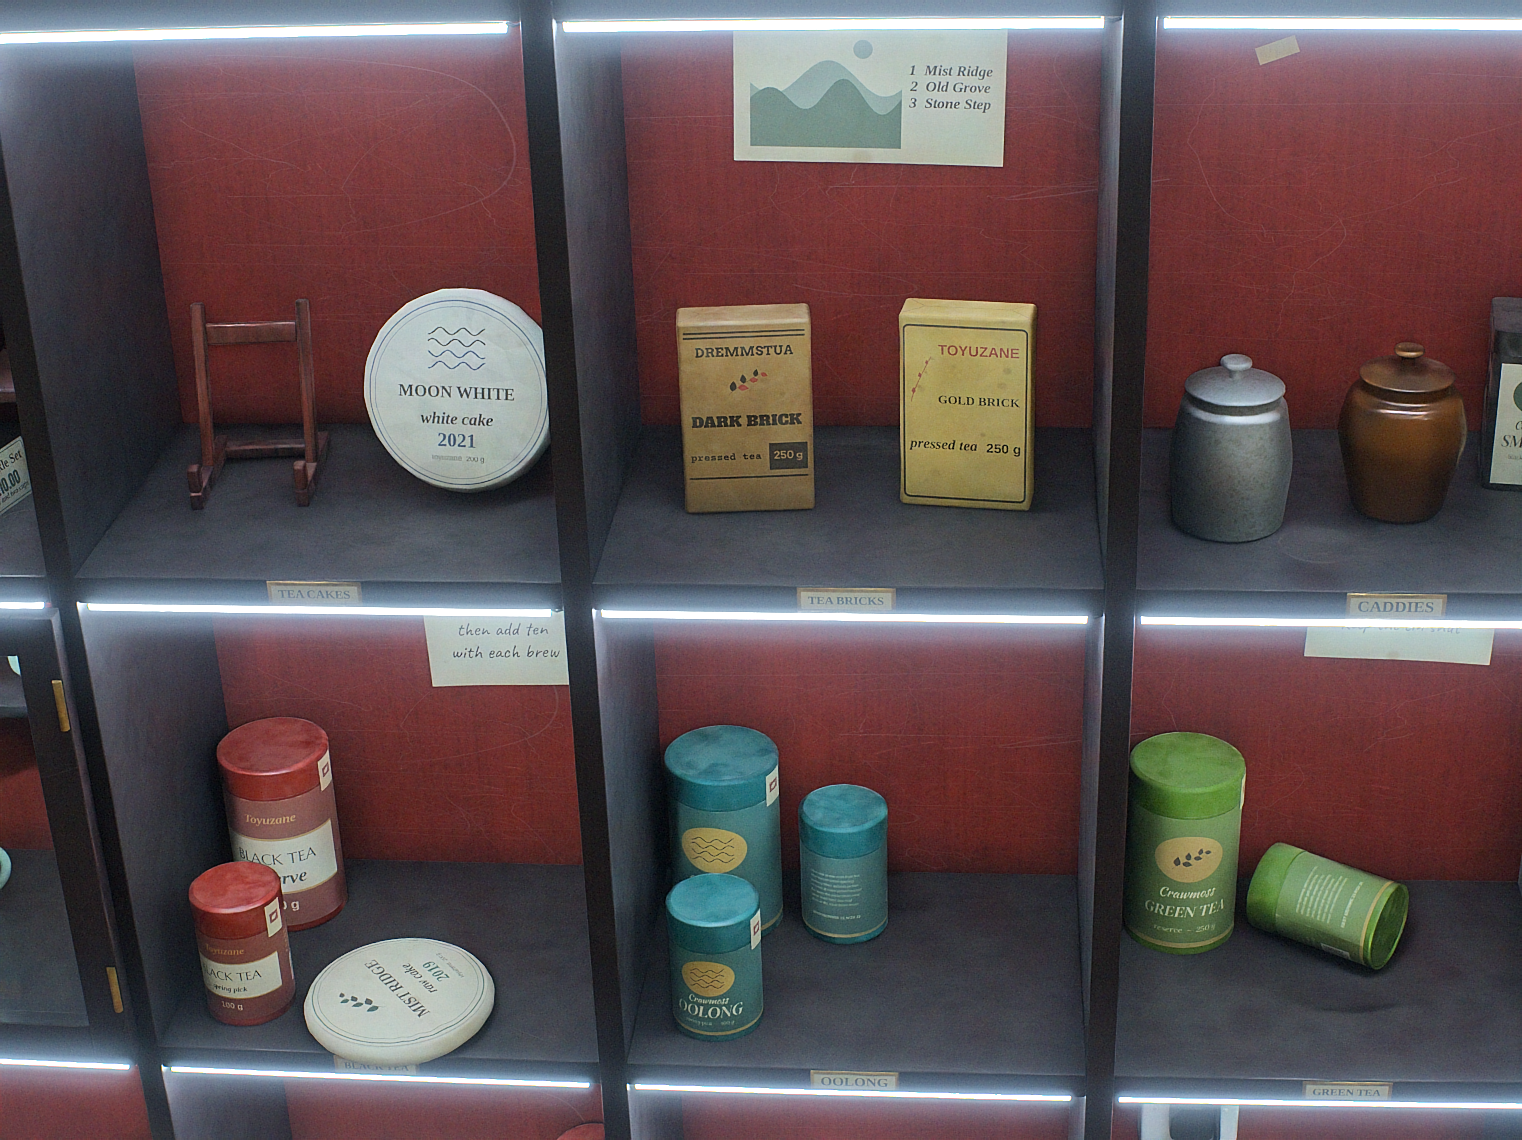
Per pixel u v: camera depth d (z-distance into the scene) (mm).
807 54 1821
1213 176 1838
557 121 1577
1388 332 1882
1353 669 2014
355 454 1934
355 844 2174
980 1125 2257
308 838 2051
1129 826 2006
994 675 2044
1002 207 1863
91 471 1794
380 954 2006
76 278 1757
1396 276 1861
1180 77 1807
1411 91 1796
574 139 1635
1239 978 1985
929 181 1859
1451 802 2063
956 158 1846
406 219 1907
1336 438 1905
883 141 1846
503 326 1804
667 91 1844
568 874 2149
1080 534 1771
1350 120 1810
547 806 2139
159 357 1940
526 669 2075
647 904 2031
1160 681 2034
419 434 1832
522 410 1814
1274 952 2015
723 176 1870
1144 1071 1885
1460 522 1769
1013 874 2128
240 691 2112
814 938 2054
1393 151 1818
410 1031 1916
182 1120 2007
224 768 2026
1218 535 1748
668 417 1964
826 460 1896
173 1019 1977
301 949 2060
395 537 1800
